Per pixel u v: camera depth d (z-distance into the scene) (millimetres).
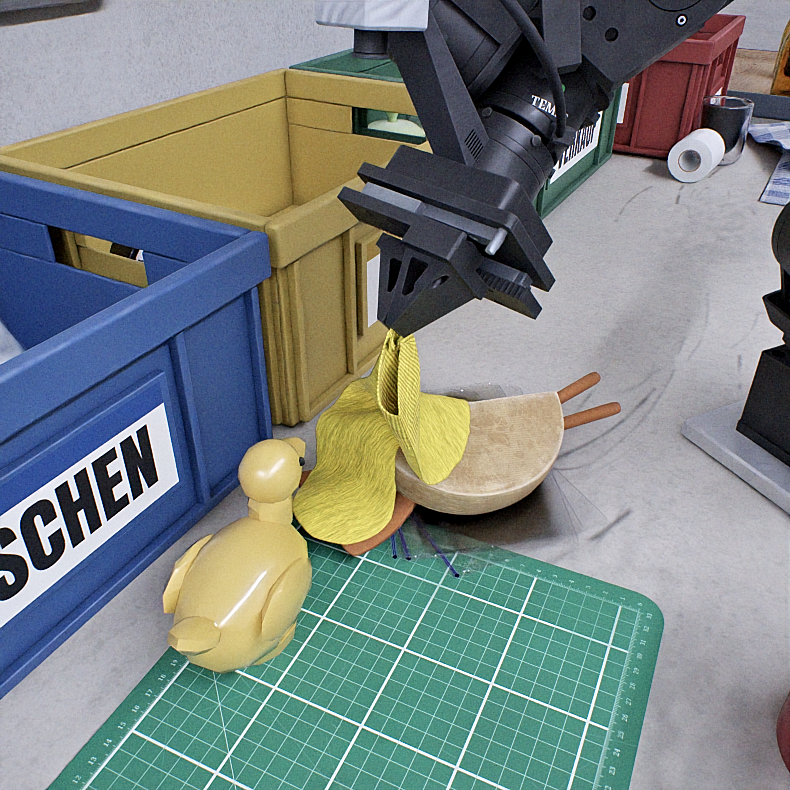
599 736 371
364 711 382
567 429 585
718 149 1058
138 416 412
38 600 385
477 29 380
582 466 548
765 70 1730
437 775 354
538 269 397
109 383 396
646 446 568
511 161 393
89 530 403
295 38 960
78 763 358
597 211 977
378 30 328
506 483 475
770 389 526
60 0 653
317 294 550
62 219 541
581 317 737
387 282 415
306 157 917
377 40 329
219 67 860
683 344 694
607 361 669
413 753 363
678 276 815
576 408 609
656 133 1141
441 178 394
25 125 675
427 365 662
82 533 399
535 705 385
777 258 494
